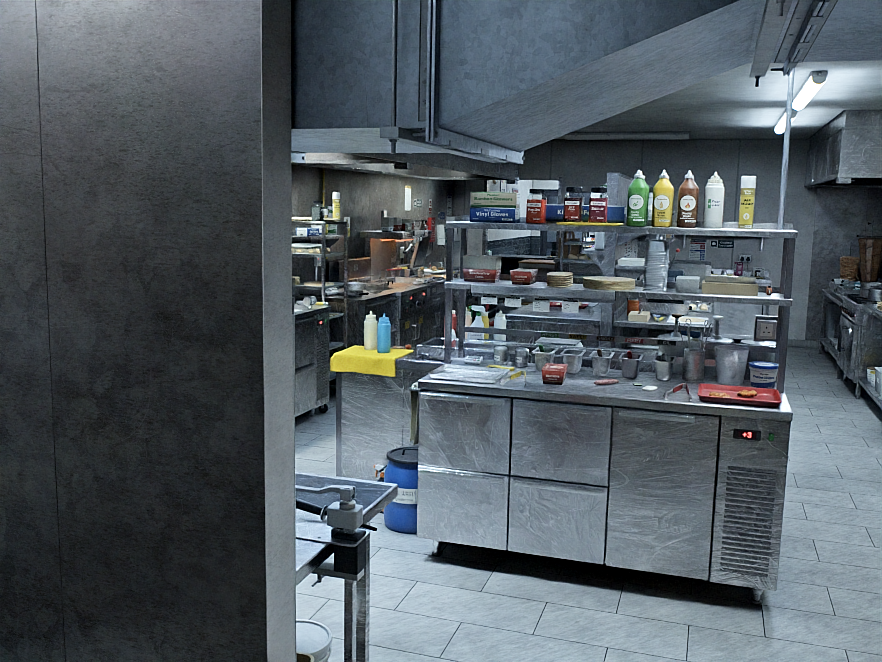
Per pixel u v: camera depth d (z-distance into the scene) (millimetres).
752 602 3710
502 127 1927
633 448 3678
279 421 1790
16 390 1925
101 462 1875
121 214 1774
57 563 1953
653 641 3363
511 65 1620
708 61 1968
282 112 1719
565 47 1585
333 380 7459
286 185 1755
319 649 2518
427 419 3961
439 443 3958
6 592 2016
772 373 3862
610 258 6116
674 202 11132
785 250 3943
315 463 5599
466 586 3825
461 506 3965
